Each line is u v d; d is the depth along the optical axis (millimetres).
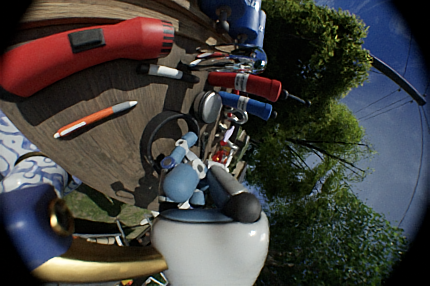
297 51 657
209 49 81
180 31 70
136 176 140
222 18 62
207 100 193
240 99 243
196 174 52
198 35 97
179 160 96
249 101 231
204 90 223
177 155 95
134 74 72
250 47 58
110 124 71
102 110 52
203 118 217
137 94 93
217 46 74
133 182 134
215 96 208
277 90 126
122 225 503
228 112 355
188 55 103
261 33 136
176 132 210
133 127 110
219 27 74
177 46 95
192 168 52
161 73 98
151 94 115
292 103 1020
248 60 68
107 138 71
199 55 92
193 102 208
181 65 126
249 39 143
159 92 126
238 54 68
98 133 56
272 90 132
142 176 156
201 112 205
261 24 109
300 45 512
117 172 96
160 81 116
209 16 70
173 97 157
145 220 1010
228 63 84
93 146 51
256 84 148
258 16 66
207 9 50
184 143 109
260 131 1853
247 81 156
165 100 145
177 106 177
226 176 53
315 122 1034
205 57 90
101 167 66
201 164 66
